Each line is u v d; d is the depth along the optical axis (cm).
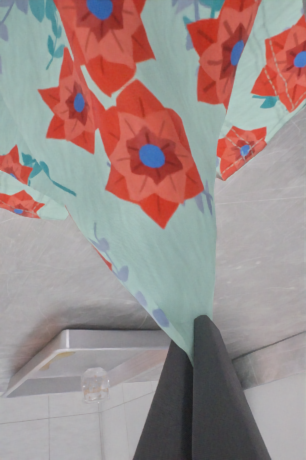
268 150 22.7
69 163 11.2
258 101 17.2
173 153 9.7
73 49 9.9
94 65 9.3
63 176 11.3
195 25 11.0
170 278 9.8
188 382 8.9
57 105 11.6
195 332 9.8
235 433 7.0
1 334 44.6
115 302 41.4
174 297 9.8
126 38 9.2
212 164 12.2
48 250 29.0
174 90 10.9
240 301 48.5
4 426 124.1
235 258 36.2
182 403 8.3
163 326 9.7
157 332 53.3
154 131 9.5
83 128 11.2
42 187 13.9
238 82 16.2
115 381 72.2
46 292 35.9
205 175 11.0
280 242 34.6
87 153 11.0
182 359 9.3
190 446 7.8
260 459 6.6
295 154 23.5
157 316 9.8
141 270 9.8
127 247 10.0
